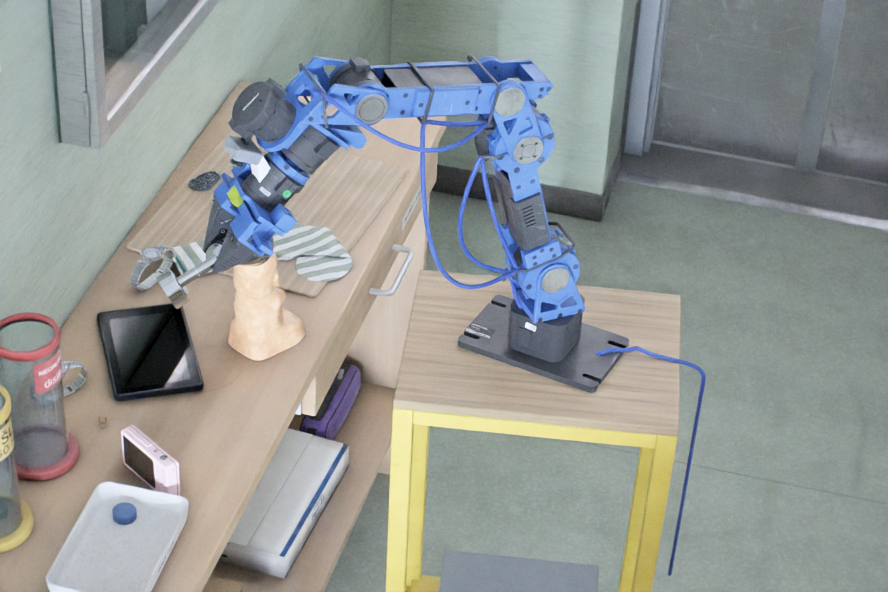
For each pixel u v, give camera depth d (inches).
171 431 96.45
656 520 103.80
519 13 159.49
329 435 129.48
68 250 102.22
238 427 96.95
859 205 173.46
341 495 126.52
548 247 98.76
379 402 134.51
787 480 142.32
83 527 89.73
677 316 107.66
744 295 161.27
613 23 157.62
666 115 177.51
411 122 121.74
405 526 106.12
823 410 149.22
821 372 153.14
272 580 119.79
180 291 90.84
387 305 131.63
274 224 89.38
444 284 109.18
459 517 137.66
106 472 93.71
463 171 170.12
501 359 103.57
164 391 98.46
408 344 104.53
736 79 173.30
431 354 103.91
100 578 87.53
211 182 114.48
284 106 88.25
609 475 142.03
